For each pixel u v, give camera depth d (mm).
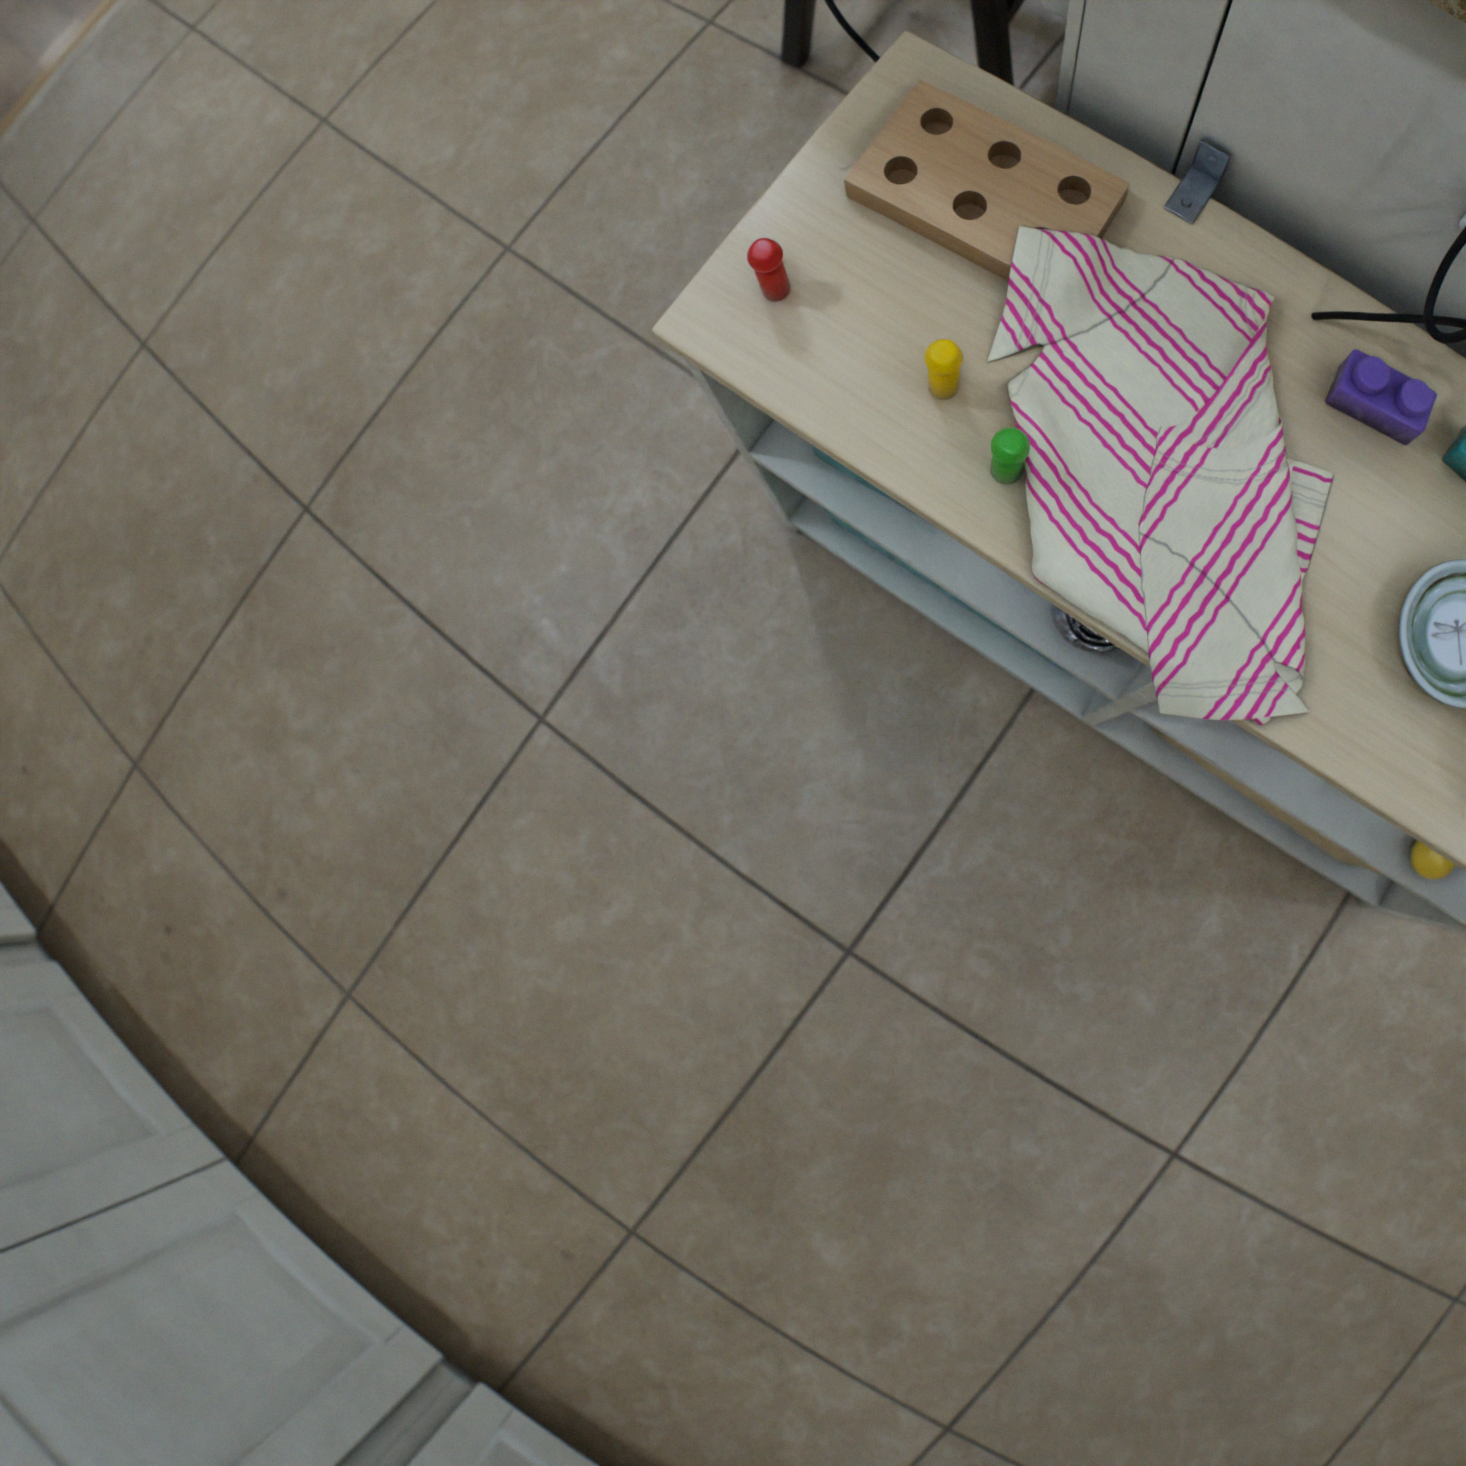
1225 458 682
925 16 1532
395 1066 1116
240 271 1458
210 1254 811
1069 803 1198
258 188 1503
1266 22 594
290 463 1360
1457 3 454
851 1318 1013
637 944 1163
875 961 1151
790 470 985
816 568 1292
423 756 1236
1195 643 647
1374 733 635
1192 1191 1048
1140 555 663
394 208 1474
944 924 1161
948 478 697
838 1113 1096
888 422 710
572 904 1179
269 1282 834
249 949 1161
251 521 1337
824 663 1258
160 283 1462
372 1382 790
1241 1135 1066
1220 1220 1033
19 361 1438
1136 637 651
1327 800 876
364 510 1335
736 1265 1038
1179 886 1162
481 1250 1042
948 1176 1068
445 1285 1025
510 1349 998
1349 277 756
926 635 1263
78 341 1441
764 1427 965
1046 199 728
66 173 1549
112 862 1194
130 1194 801
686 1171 1077
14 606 1313
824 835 1197
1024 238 717
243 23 1618
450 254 1445
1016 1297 1016
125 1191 799
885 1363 993
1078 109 795
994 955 1148
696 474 1333
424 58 1558
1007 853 1183
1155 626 649
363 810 1216
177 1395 604
